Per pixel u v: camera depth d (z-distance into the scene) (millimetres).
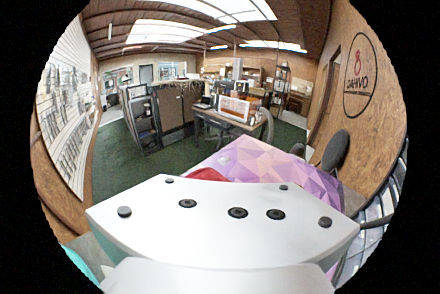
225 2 1239
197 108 1501
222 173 283
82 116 1098
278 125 3116
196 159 1702
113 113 3525
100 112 3186
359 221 78
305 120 4027
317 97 2556
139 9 848
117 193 973
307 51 2793
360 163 260
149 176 1319
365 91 240
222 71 4353
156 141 1812
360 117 323
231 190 60
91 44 1018
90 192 761
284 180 265
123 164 1404
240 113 1353
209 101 1497
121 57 3860
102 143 1751
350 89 468
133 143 1896
